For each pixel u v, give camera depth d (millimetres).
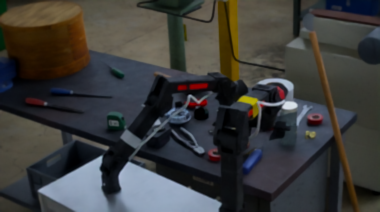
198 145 2542
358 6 5758
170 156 2477
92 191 2316
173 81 2271
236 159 1848
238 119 1814
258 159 2404
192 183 2483
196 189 2483
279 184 2269
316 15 3570
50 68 3185
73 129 2735
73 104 2931
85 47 3312
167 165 2479
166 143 2569
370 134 3494
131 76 3182
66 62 3210
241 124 1810
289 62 3613
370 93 3395
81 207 2231
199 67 5427
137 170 2428
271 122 2105
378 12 5899
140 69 3255
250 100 1899
